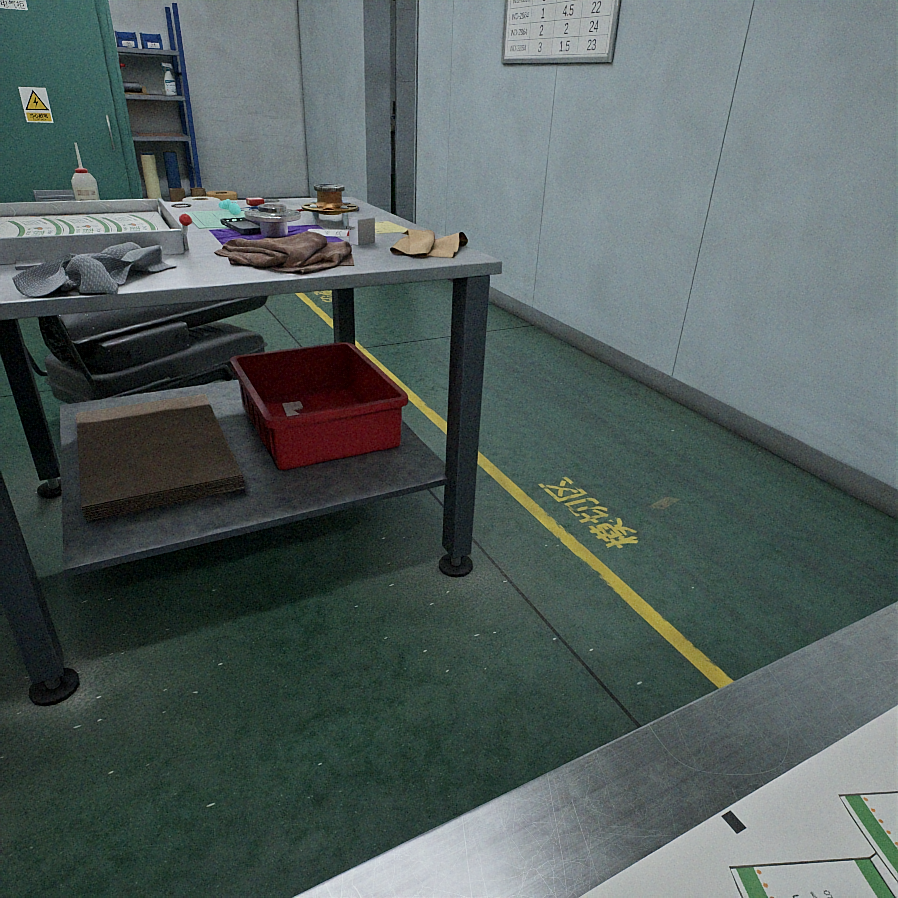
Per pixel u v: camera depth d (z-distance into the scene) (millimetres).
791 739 468
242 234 1609
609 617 1748
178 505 1597
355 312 3982
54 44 3306
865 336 2198
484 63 3834
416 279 1400
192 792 1273
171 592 1762
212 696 1472
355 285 1342
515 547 1999
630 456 2535
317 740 1385
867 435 2258
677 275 2863
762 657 1645
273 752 1356
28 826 1203
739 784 436
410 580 1845
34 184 3522
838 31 2088
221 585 1794
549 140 3452
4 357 1900
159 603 1723
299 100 6811
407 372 3183
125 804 1246
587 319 3459
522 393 3020
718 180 2586
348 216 1892
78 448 1747
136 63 6045
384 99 5472
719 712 486
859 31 2034
